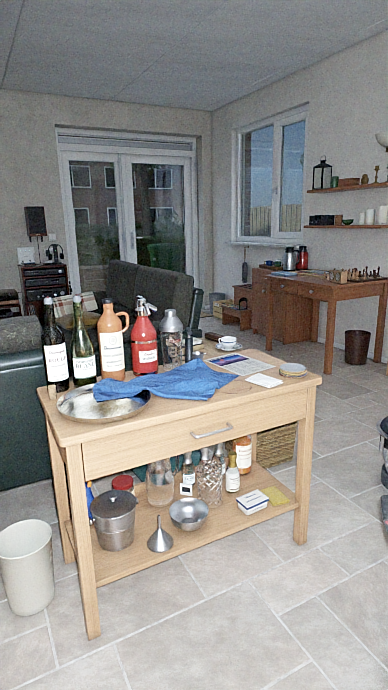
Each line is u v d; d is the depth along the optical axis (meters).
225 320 5.347
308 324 4.509
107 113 5.077
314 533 1.747
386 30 3.325
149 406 1.289
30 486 2.107
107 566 1.354
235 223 5.668
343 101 3.781
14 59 3.751
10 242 4.920
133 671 1.223
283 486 1.742
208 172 5.850
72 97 4.865
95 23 3.115
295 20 3.136
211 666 1.232
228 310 5.194
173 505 1.550
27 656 1.272
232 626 1.353
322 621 1.363
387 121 3.433
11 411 1.532
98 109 5.021
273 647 1.283
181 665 1.237
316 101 4.054
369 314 3.873
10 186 4.787
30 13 2.945
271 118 4.752
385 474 2.006
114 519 1.362
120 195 5.582
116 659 1.258
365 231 3.779
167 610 1.414
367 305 3.878
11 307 4.695
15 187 4.812
